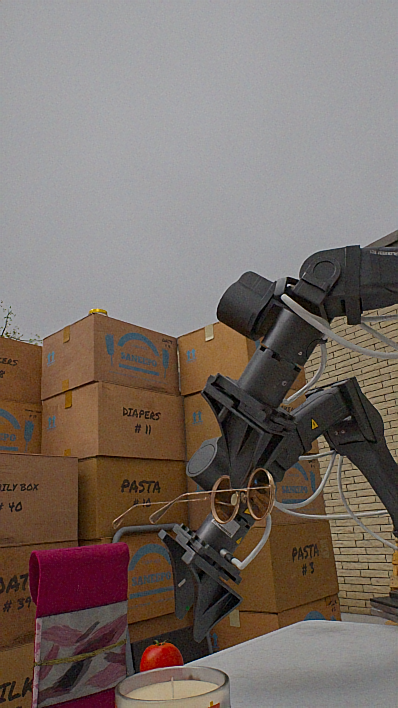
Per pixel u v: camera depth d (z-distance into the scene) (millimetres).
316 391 907
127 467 2036
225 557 638
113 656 469
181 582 691
